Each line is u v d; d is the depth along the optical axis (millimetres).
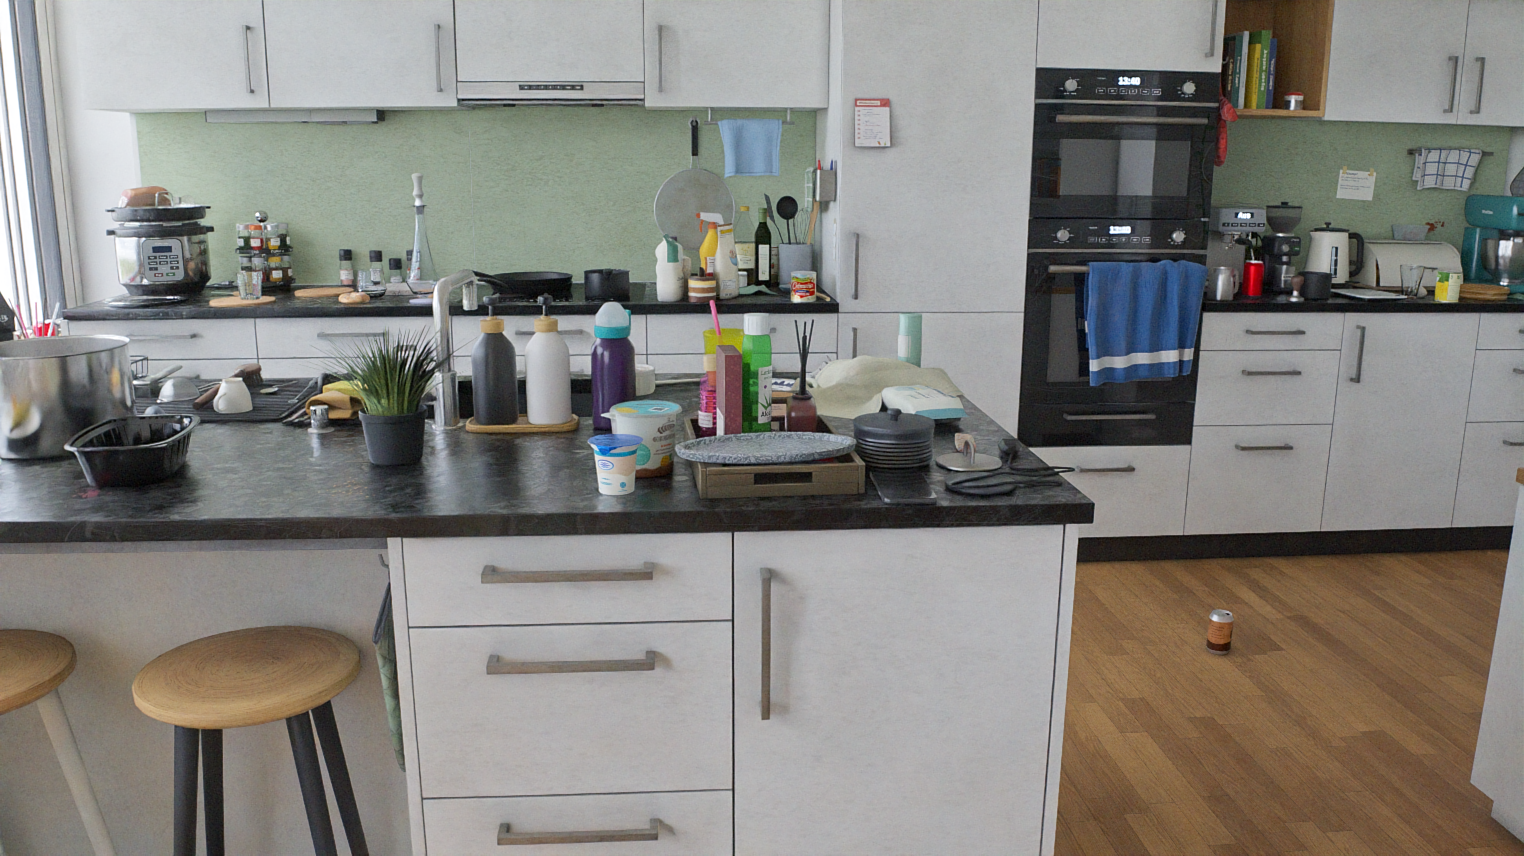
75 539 1484
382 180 4135
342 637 1780
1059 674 1655
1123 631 3460
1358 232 4461
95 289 4333
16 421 1753
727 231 3794
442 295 1947
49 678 1624
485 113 4112
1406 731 2835
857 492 1621
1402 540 4137
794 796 1665
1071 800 2543
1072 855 2339
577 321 3676
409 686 1582
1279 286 4119
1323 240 4146
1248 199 4398
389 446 1739
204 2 3647
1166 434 3918
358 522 1509
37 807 1896
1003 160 3668
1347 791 2565
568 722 1612
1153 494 3964
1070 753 2747
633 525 1540
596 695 1606
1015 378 3832
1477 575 3915
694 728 1629
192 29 3663
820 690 1631
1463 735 2810
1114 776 2642
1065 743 2794
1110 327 3762
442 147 4126
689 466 1759
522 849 1651
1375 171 4412
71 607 1824
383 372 1697
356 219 4158
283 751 1907
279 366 3632
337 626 1866
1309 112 3959
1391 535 4129
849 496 1609
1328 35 3904
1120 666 3220
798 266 4069
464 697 1591
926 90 3600
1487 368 3960
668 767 1639
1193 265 3731
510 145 4144
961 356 3801
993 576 1613
